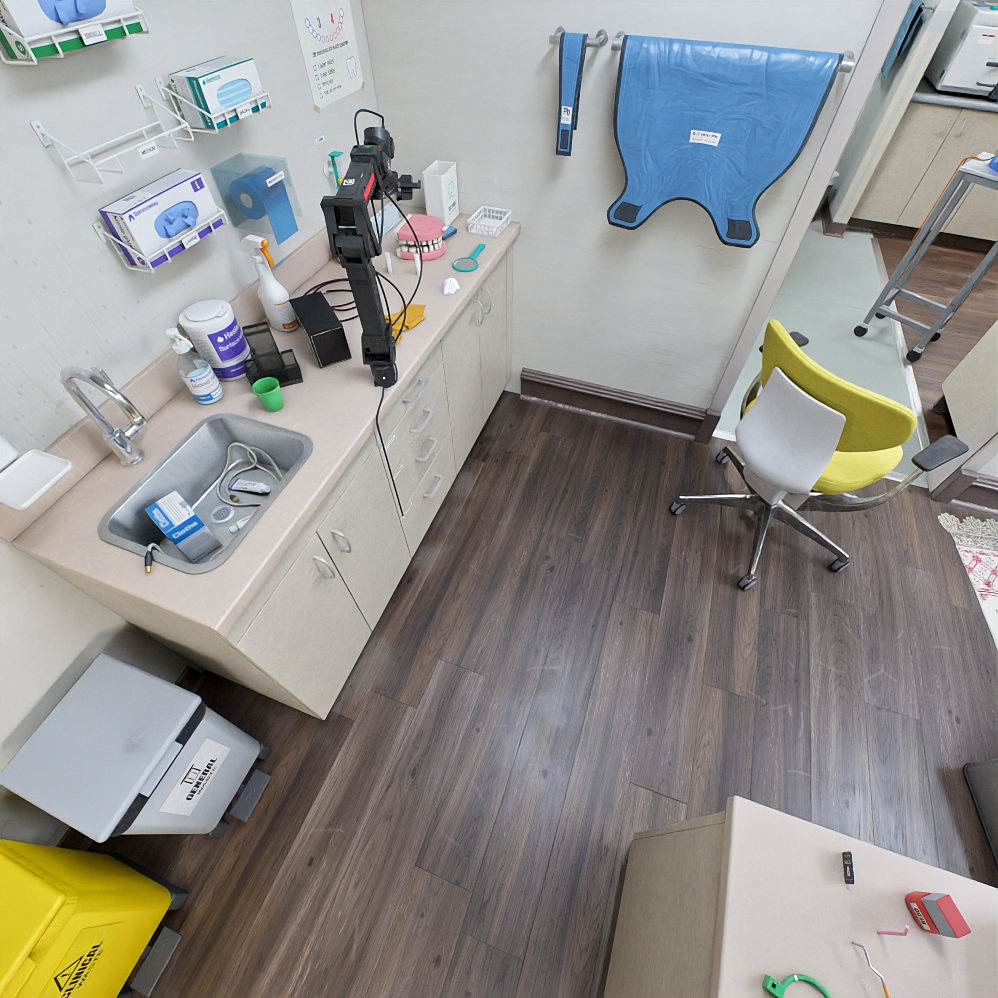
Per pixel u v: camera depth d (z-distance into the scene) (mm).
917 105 3123
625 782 1505
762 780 1504
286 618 1160
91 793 1007
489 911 1314
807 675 1701
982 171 2172
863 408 1257
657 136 1463
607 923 1297
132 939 1144
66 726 1088
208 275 1311
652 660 1738
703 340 2029
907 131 3235
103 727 1087
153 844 1403
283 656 1191
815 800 1469
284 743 1573
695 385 2203
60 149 921
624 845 1405
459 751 1560
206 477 1261
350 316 1518
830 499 1678
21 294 928
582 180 1730
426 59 1609
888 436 1291
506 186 1834
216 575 964
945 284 3324
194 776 1202
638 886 1132
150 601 931
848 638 1782
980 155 2304
